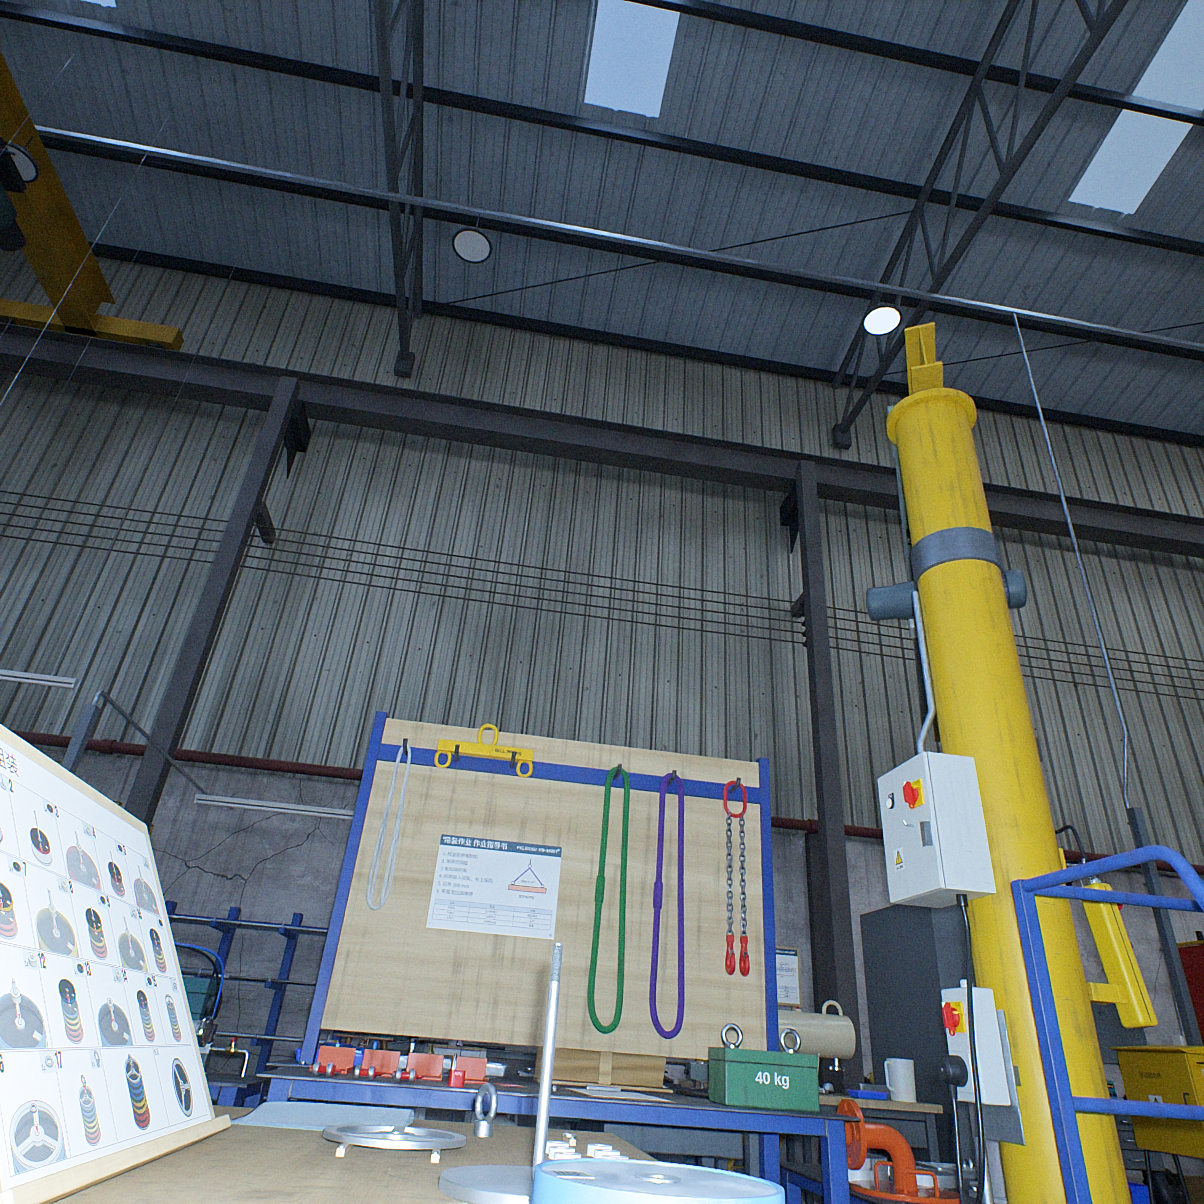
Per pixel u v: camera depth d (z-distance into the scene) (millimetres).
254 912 6240
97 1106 559
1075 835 2183
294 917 6150
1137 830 5428
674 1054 2552
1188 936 7342
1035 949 1623
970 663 2289
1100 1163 1700
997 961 1940
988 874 1960
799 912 6895
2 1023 477
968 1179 2607
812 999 6575
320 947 6195
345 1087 1934
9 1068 467
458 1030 2490
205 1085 805
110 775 6553
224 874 6335
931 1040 4338
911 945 4662
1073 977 1885
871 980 5060
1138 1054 4824
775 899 6916
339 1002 2476
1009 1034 1863
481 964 2589
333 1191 600
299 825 6597
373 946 2565
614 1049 2532
